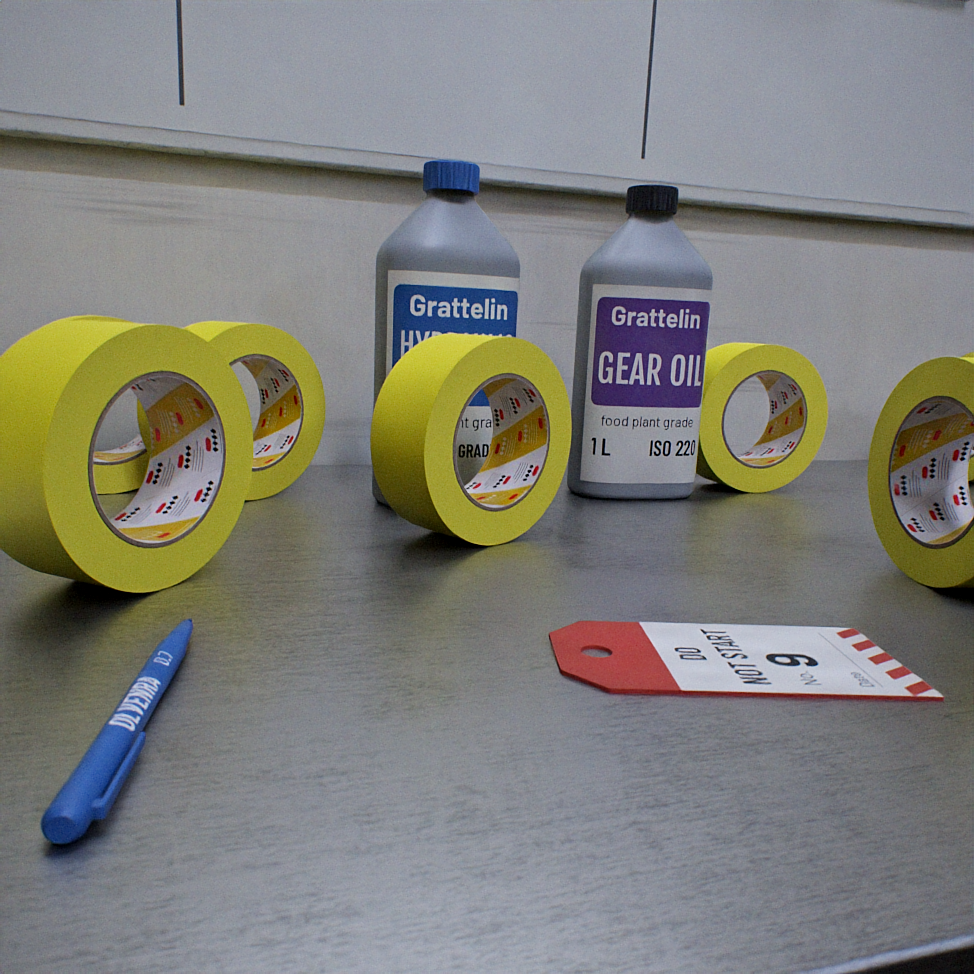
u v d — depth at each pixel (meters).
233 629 0.347
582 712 0.286
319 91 0.670
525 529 0.514
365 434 0.752
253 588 0.400
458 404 0.457
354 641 0.340
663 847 0.214
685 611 0.395
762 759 0.260
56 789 0.228
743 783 0.246
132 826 0.213
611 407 0.627
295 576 0.421
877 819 0.231
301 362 0.602
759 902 0.195
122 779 0.225
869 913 0.193
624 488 0.640
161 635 0.338
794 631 0.369
